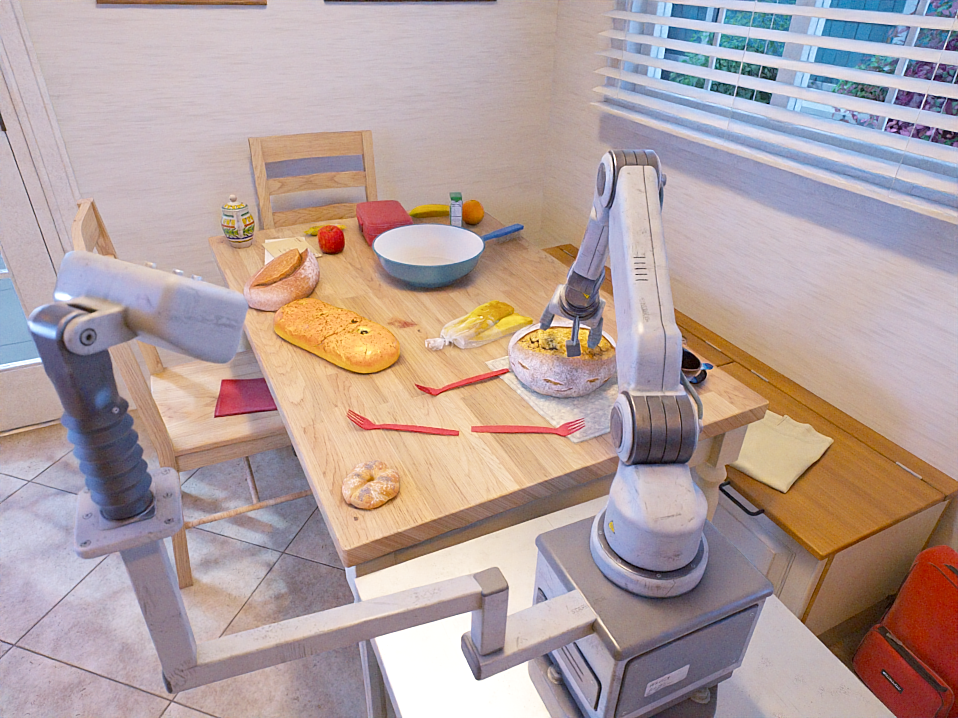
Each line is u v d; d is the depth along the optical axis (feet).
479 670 1.996
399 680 2.691
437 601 1.837
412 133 8.029
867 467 5.154
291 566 6.061
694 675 2.356
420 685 2.675
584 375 3.988
